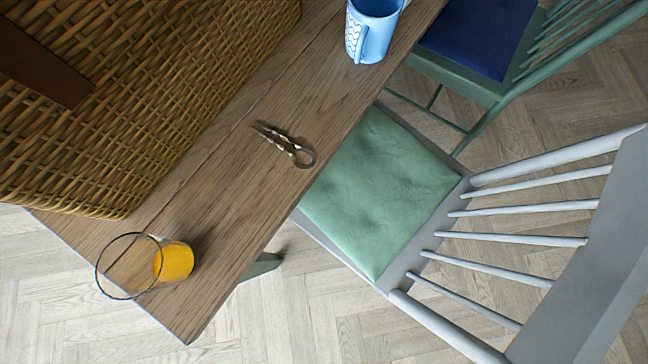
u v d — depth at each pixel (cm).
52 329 99.7
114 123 28.7
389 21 38.5
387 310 105.0
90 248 37.2
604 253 30.2
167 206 39.1
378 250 63.9
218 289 36.3
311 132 43.0
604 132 129.6
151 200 39.3
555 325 28.0
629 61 141.7
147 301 35.6
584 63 140.4
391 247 64.3
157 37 27.7
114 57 21.0
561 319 28.0
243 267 37.1
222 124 42.9
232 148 41.9
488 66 79.5
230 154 41.6
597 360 23.9
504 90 80.9
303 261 109.0
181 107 35.6
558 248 113.7
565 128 129.5
